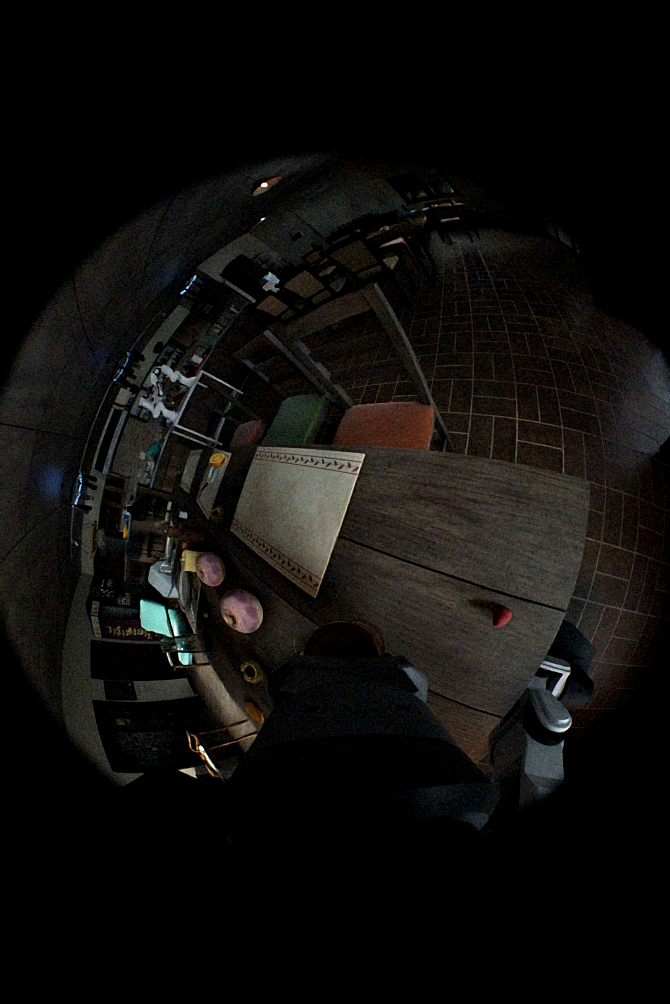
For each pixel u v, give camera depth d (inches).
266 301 65.96
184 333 148.42
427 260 56.29
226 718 68.00
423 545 11.67
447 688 8.29
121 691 51.13
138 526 103.87
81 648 51.27
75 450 71.21
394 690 2.71
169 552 48.17
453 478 11.40
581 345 18.55
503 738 6.64
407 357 19.53
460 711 7.20
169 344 143.31
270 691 4.47
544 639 6.07
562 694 8.77
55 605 42.69
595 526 19.07
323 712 2.01
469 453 37.58
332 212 66.12
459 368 41.41
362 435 30.92
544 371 27.35
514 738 5.50
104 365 63.72
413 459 13.22
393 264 41.44
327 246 117.10
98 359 51.27
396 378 52.55
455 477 11.33
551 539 7.30
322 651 7.22
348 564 14.37
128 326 62.48
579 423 22.37
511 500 9.10
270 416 90.03
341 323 78.74
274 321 156.74
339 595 14.19
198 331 159.47
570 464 23.87
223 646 22.40
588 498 6.09
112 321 39.79
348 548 14.67
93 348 38.86
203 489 36.47
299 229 91.34
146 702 58.38
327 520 16.07
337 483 16.31
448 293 46.21
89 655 53.27
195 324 152.59
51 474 43.18
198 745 26.29
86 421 75.20
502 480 9.58
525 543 8.20
